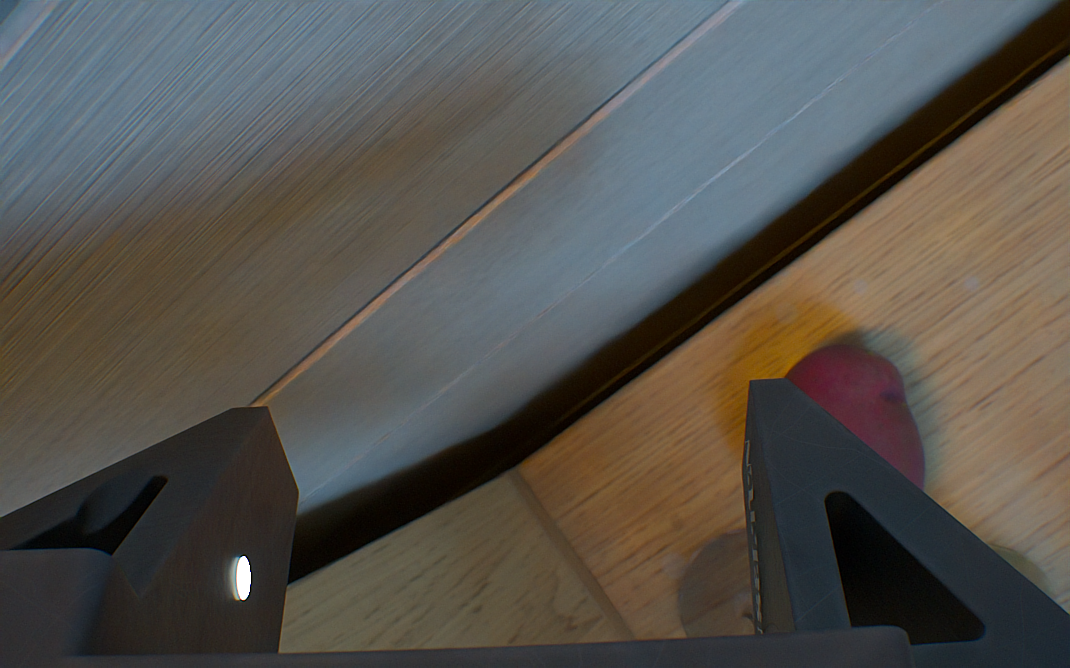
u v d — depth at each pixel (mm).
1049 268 488
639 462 562
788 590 107
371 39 136
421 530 481
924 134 660
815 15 252
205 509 107
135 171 128
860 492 114
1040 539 498
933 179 502
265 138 142
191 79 119
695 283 595
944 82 507
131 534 101
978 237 498
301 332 227
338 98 145
